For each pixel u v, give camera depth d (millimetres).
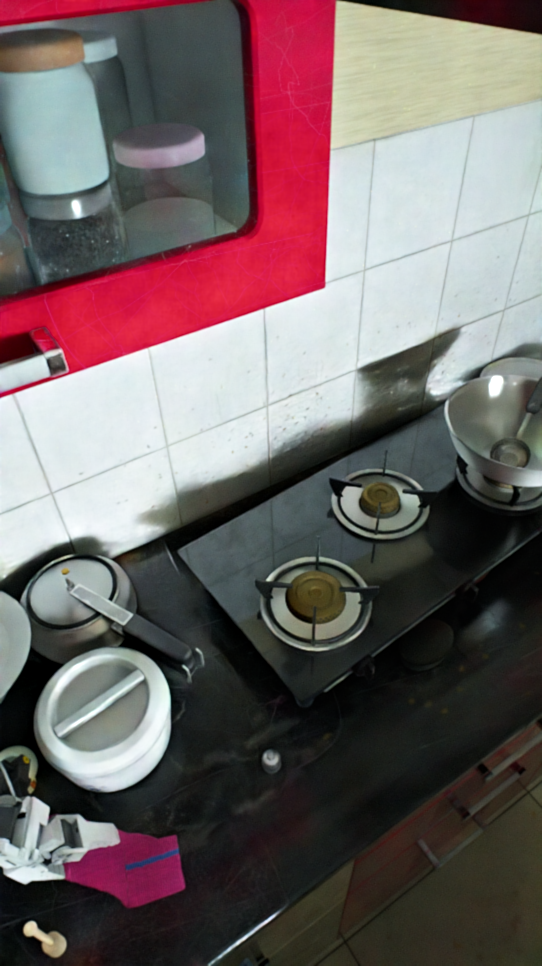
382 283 1088
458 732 883
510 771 1221
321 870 766
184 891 755
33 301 446
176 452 1063
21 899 754
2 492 922
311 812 814
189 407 1019
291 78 450
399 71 868
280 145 476
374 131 904
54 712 824
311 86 461
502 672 947
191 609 1046
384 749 869
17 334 453
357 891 1083
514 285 1299
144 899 744
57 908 746
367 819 806
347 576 964
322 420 1222
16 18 347
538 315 1415
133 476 1043
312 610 897
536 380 1099
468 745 869
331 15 439
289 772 851
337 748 872
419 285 1142
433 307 1201
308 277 567
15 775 698
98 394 911
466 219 1106
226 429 1095
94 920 736
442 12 432
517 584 1062
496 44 928
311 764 858
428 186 1014
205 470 1128
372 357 1191
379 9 801
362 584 954
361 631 894
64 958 711
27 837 637
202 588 1071
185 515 1171
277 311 999
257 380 1065
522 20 387
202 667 969
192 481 1127
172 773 855
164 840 789
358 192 946
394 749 869
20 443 889
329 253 986
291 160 488
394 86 878
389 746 872
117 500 1055
